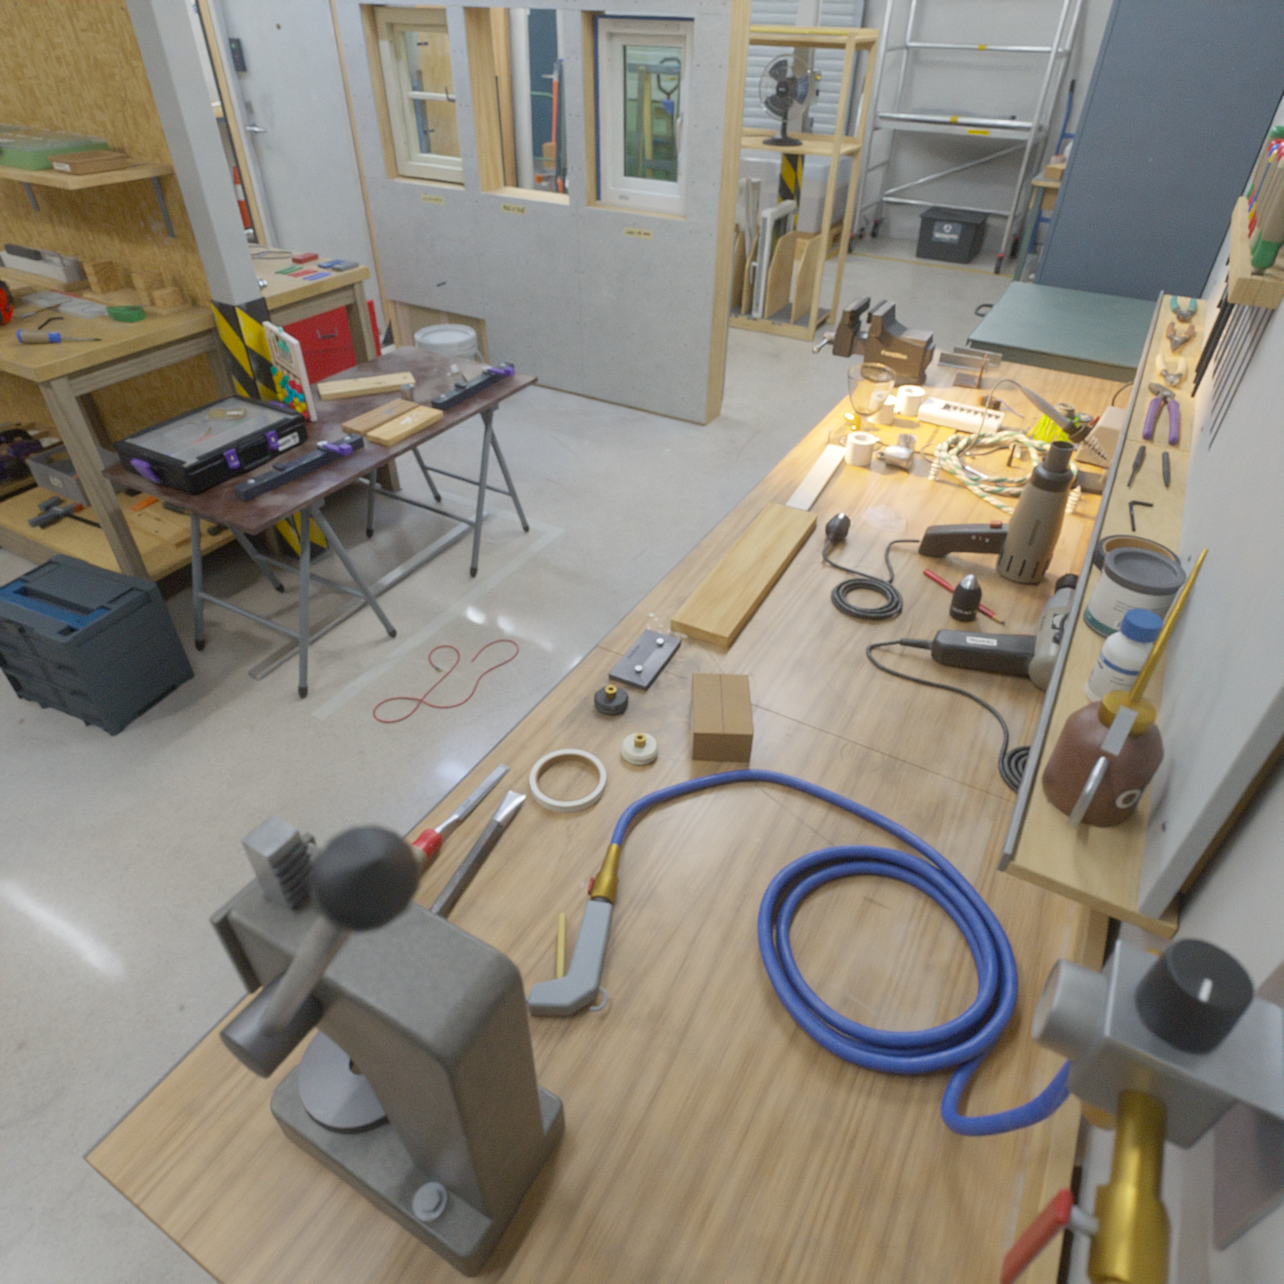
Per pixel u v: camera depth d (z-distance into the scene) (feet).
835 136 14.467
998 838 3.189
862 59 21.929
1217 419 3.720
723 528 4.999
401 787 7.226
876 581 4.502
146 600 7.623
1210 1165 1.455
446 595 9.513
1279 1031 1.335
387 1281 2.071
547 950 2.790
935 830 3.215
